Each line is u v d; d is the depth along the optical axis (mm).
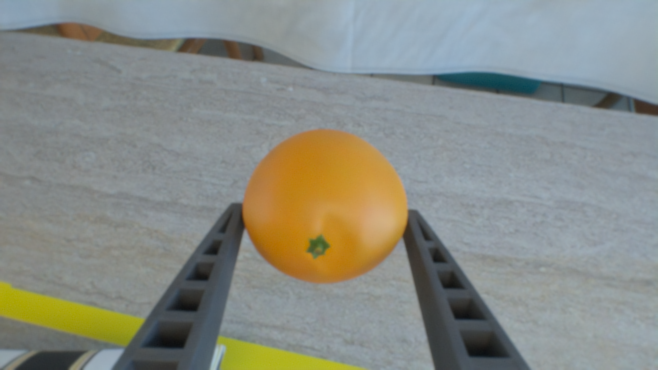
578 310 295
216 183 352
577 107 379
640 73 363
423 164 355
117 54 427
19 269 321
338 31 364
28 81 413
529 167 351
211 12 405
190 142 372
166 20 417
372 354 285
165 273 316
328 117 381
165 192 349
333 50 384
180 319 95
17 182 358
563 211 331
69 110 394
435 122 375
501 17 348
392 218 122
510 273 309
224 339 292
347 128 375
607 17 329
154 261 321
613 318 291
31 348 293
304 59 407
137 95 400
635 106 978
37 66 423
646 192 337
